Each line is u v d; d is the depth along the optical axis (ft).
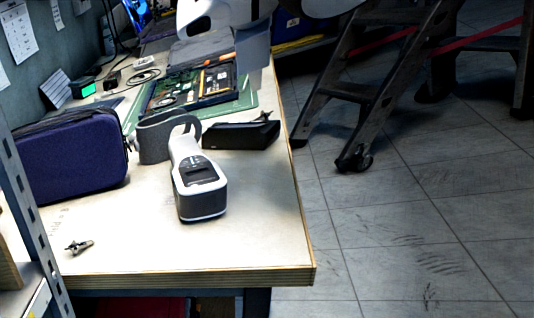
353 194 5.542
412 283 4.139
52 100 4.388
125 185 2.347
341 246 4.836
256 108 2.617
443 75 6.485
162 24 5.328
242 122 2.246
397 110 6.927
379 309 4.009
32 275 1.522
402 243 4.593
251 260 1.489
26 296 1.423
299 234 1.521
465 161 5.371
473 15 8.909
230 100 2.835
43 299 1.466
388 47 9.165
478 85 6.712
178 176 1.818
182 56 4.067
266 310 1.702
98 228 2.043
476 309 3.739
